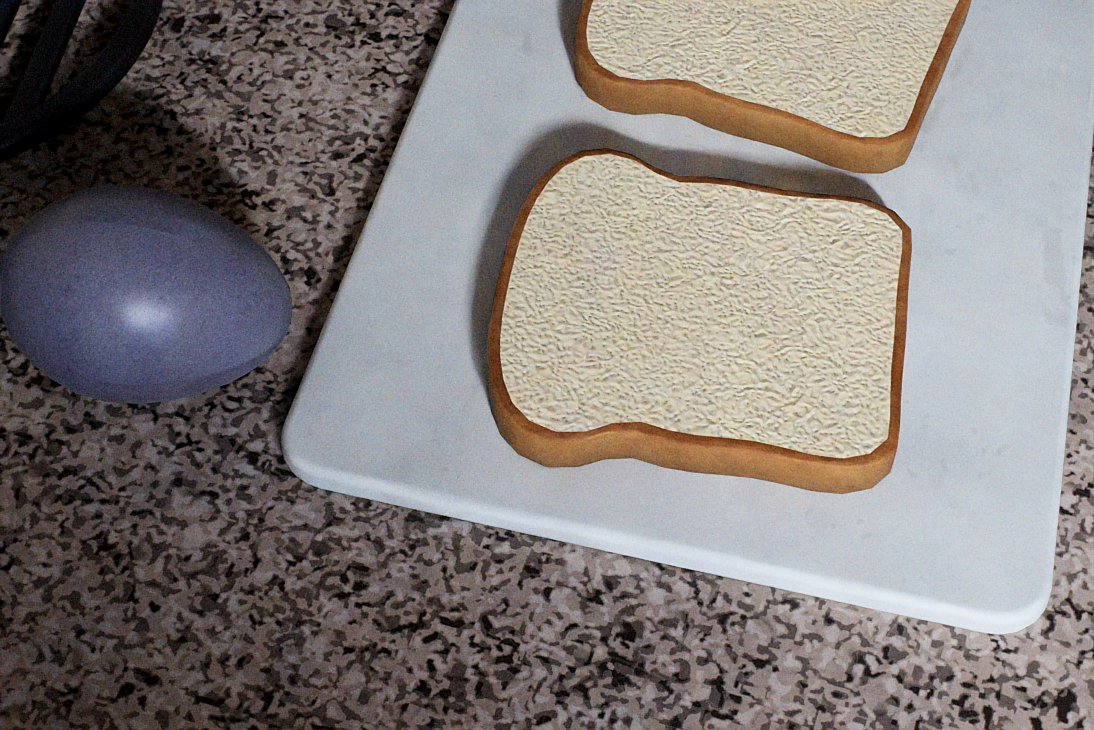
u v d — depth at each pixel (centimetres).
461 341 57.2
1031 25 66.6
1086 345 59.2
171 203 53.9
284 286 54.9
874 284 57.4
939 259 59.9
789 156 62.3
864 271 57.7
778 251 58.0
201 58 65.4
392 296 58.2
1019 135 63.3
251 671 51.3
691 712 51.0
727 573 53.2
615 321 56.2
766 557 53.0
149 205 53.4
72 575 52.9
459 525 54.4
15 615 52.1
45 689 50.7
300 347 58.0
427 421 55.4
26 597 52.4
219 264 53.3
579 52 63.1
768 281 57.3
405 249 59.3
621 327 56.0
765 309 56.6
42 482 54.7
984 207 61.3
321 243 60.6
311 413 55.4
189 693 50.8
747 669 51.9
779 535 53.4
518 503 53.8
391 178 61.1
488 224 60.1
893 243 58.4
